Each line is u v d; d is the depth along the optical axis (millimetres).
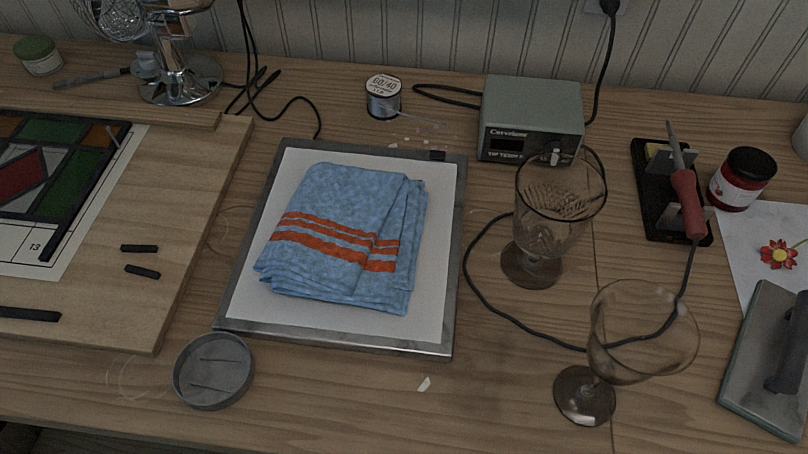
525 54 961
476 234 763
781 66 915
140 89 917
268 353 654
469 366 647
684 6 852
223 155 824
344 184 742
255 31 993
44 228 739
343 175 749
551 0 873
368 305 656
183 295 700
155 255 715
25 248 719
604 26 898
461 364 648
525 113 788
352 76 968
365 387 630
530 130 773
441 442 594
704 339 671
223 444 591
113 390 625
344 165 763
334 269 658
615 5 823
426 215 754
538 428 604
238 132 854
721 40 891
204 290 705
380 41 977
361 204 723
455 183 790
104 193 777
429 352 636
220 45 1029
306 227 697
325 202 725
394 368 644
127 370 639
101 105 872
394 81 883
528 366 648
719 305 699
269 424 604
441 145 867
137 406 614
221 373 635
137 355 651
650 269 731
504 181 823
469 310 691
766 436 601
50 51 940
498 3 889
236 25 988
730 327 681
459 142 871
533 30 920
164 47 870
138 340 643
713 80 954
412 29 949
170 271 700
